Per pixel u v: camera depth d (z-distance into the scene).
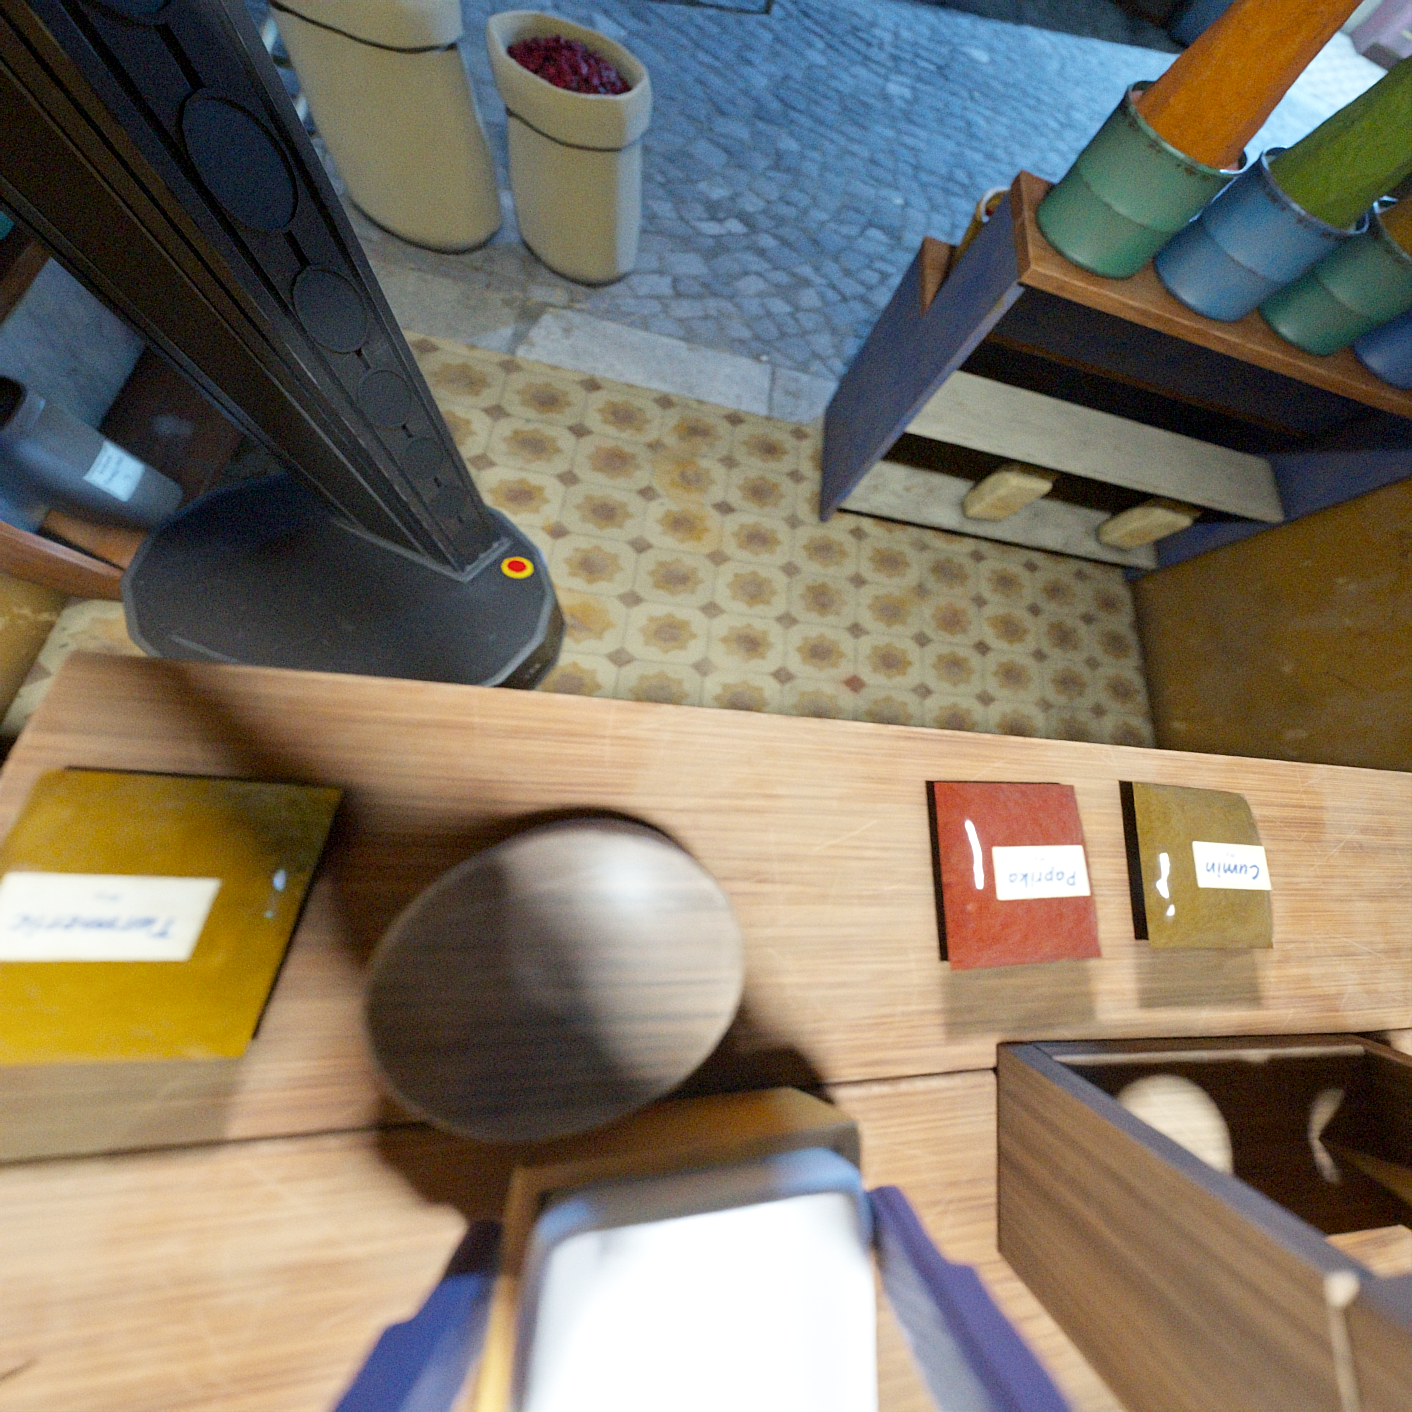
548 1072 0.111
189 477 0.838
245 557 0.692
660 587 1.113
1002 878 0.185
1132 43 2.656
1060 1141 0.157
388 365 0.418
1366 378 0.777
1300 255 0.614
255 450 0.971
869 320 1.531
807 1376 0.118
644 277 1.345
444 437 0.527
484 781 0.167
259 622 0.675
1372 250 0.637
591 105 0.918
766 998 0.171
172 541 0.674
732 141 1.593
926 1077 0.180
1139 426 1.098
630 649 1.057
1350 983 0.239
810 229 1.574
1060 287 0.646
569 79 0.917
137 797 0.132
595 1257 0.123
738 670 1.107
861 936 0.186
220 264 0.291
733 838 0.183
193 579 0.668
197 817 0.133
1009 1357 0.084
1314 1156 0.196
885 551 1.304
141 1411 0.114
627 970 0.121
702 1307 0.125
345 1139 0.136
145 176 0.250
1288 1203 0.188
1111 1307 0.134
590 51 0.982
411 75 0.886
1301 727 1.078
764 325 1.411
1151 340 0.902
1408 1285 0.100
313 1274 0.127
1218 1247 0.117
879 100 1.880
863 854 0.194
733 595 1.154
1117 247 0.620
